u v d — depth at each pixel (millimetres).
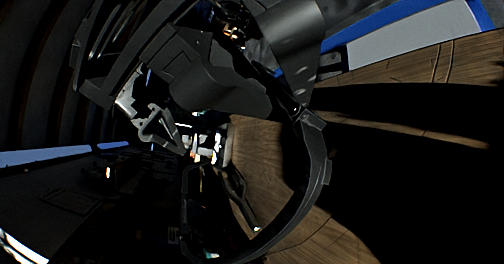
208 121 6162
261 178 275
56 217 355
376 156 110
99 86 61
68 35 971
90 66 58
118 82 63
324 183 62
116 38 73
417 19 354
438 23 270
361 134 128
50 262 140
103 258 228
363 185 116
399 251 67
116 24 56
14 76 393
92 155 1642
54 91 1009
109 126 2700
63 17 770
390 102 104
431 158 67
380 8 144
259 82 97
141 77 145
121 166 1057
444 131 60
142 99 156
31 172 502
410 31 398
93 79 58
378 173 105
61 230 312
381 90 113
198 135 555
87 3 1041
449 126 57
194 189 786
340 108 154
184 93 61
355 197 120
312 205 62
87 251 285
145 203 636
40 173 574
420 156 76
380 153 107
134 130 4458
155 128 5783
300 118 67
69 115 1386
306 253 149
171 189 1304
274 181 239
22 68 464
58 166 847
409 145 85
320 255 132
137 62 59
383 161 104
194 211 661
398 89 97
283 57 58
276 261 188
